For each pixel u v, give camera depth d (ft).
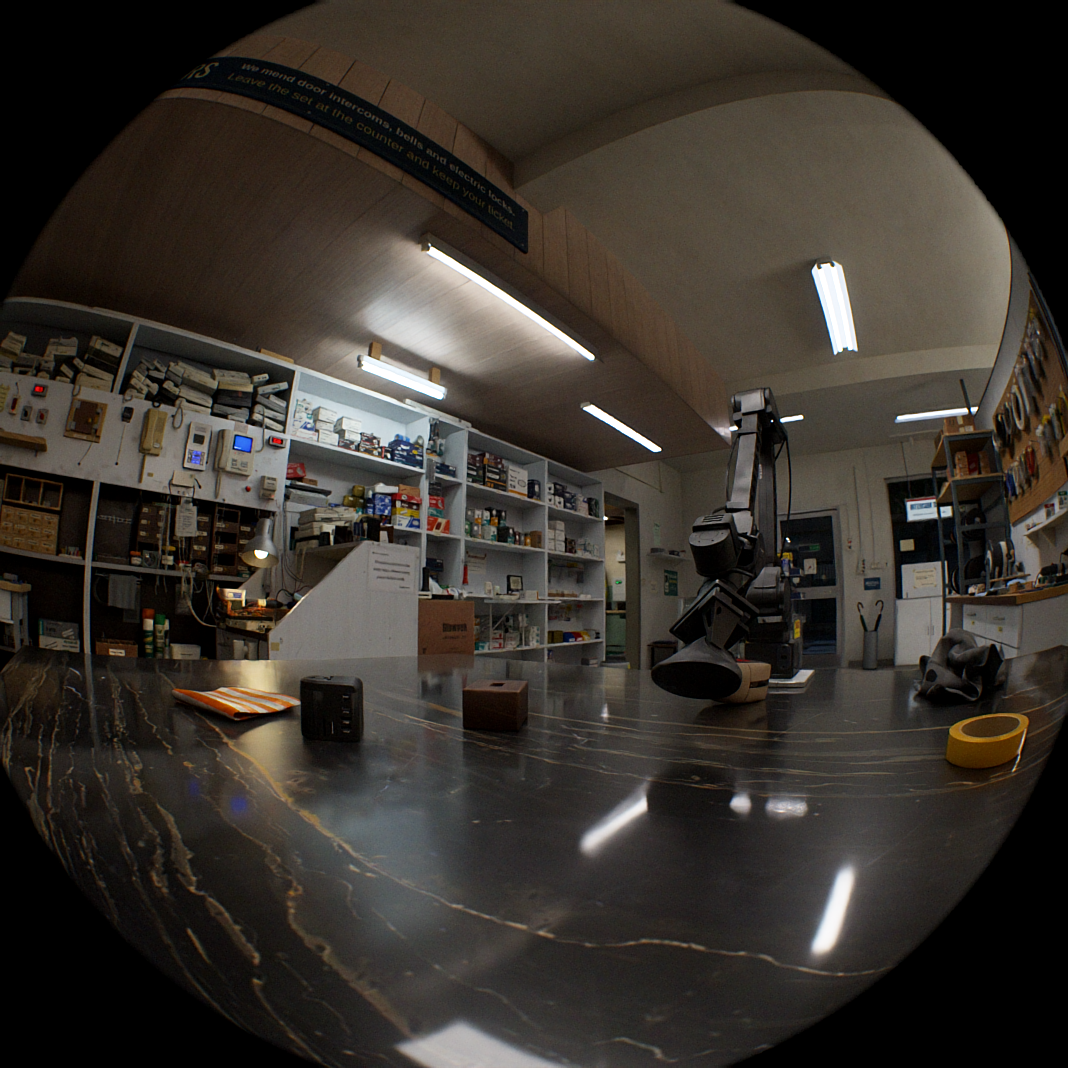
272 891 0.579
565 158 5.492
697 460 21.710
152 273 5.023
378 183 4.402
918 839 0.573
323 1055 0.198
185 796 0.856
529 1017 0.358
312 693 1.572
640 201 6.917
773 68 3.370
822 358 11.495
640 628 18.929
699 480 23.280
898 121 2.675
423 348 8.382
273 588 7.263
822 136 4.449
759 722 1.792
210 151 3.210
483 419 11.909
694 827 0.911
